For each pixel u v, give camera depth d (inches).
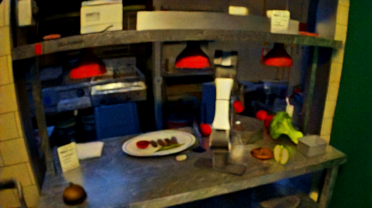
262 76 179.00
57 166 37.91
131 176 37.47
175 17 40.11
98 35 26.97
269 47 172.18
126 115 77.34
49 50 24.52
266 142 51.72
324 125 56.02
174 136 49.45
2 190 29.58
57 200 30.17
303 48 180.95
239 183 38.65
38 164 34.19
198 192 35.87
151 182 36.51
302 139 49.05
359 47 46.02
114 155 42.96
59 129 104.35
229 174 40.00
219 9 146.03
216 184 37.30
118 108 76.84
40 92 30.18
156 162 41.84
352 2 44.60
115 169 38.86
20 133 28.77
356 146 51.22
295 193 55.44
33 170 31.34
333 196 59.15
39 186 32.94
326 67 50.66
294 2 165.91
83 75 30.62
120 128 75.44
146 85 143.41
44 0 88.83
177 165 41.44
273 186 57.46
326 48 49.58
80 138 120.26
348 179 54.39
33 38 101.93
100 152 43.34
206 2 140.65
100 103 106.64
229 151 39.72
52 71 108.44
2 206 30.20
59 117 109.60
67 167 36.89
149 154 42.57
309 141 50.13
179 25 41.01
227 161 40.92
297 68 189.74
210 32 33.51
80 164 39.24
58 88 94.29
